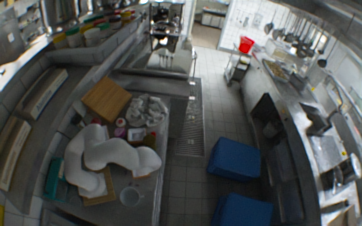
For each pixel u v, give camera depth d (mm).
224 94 2701
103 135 432
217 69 3290
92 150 356
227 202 1174
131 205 549
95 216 503
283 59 3459
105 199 568
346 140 1538
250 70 2309
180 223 1229
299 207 841
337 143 1085
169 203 1360
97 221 489
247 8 2936
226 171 1507
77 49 447
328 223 511
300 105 1468
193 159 1757
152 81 1224
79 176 414
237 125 2242
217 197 1474
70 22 561
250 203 1179
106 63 1192
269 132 1857
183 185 1521
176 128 1564
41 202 398
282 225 921
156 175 729
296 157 1078
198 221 1266
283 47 3279
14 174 169
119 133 807
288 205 986
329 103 2090
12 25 896
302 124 1158
